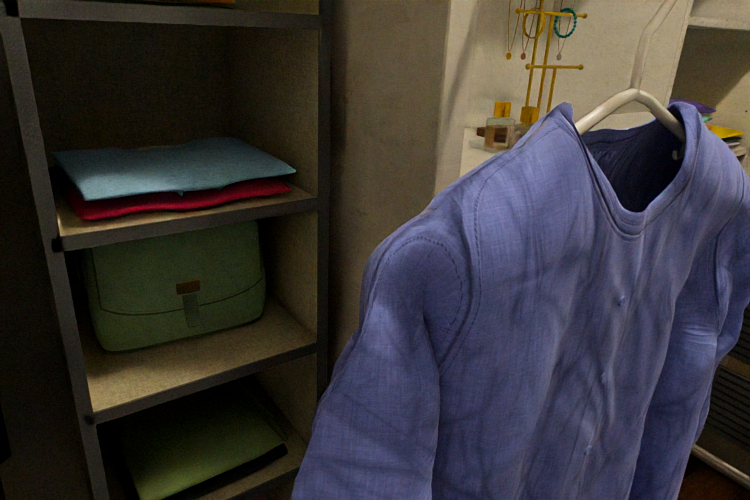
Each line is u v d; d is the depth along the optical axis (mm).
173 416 840
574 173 376
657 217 468
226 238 729
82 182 570
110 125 792
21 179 872
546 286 389
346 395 341
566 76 1433
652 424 660
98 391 650
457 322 369
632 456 602
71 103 755
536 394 416
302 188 730
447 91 543
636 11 1254
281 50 708
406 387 360
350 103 676
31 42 706
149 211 619
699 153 476
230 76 865
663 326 537
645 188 563
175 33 800
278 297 869
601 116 410
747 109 1575
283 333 789
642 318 518
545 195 368
